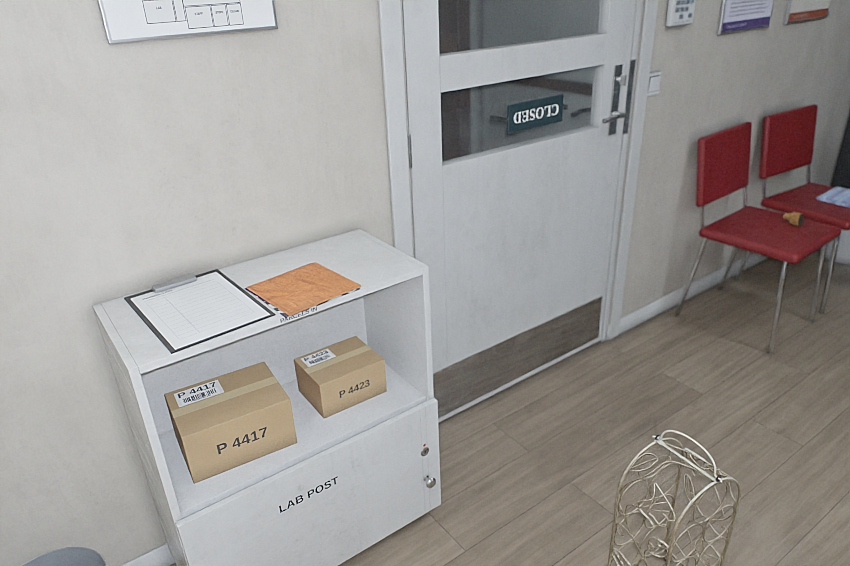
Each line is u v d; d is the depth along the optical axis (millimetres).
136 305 1442
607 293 2718
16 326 1381
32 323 1398
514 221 2219
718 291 3206
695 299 3140
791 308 3026
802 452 2155
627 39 2238
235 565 1519
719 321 2944
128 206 1433
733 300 3117
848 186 3636
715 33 2526
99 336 1495
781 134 3011
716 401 2418
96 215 1399
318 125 1641
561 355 2679
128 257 1472
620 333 2882
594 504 1984
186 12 1355
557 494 2027
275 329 1758
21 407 1446
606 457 2169
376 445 1666
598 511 1959
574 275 2539
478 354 2352
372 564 1816
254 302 1434
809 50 3019
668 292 3024
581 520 1930
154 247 1499
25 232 1329
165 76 1384
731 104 2777
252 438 1528
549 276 2445
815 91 3200
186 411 1512
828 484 2022
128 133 1380
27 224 1326
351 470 1642
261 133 1558
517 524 1925
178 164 1466
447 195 1993
